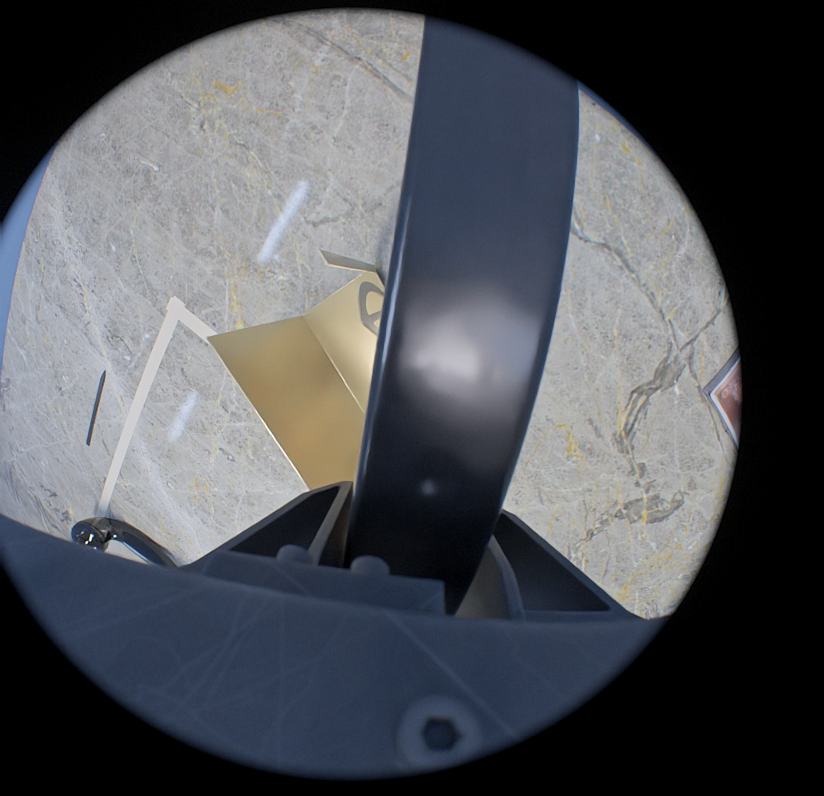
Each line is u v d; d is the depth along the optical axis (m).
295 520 0.080
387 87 0.255
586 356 0.283
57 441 0.512
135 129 0.318
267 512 0.432
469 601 0.067
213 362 0.382
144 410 0.433
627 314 0.264
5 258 0.394
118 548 0.558
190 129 0.306
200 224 0.335
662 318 0.256
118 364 0.421
